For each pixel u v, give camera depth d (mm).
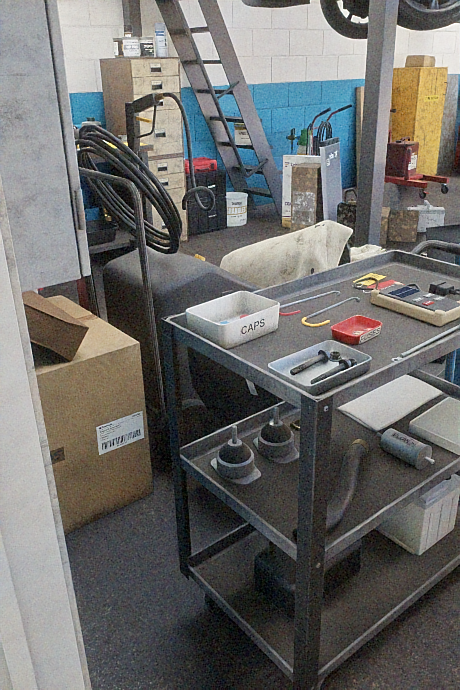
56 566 817
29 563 788
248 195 5842
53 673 876
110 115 4540
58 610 844
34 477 752
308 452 1009
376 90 3047
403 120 6749
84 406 1783
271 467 1408
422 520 1552
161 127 4455
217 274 2101
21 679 826
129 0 4498
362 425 1561
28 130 704
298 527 1093
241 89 4777
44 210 746
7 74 671
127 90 4263
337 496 1247
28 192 727
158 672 1458
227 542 1644
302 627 1178
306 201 4850
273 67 5688
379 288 1520
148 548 1831
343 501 1236
